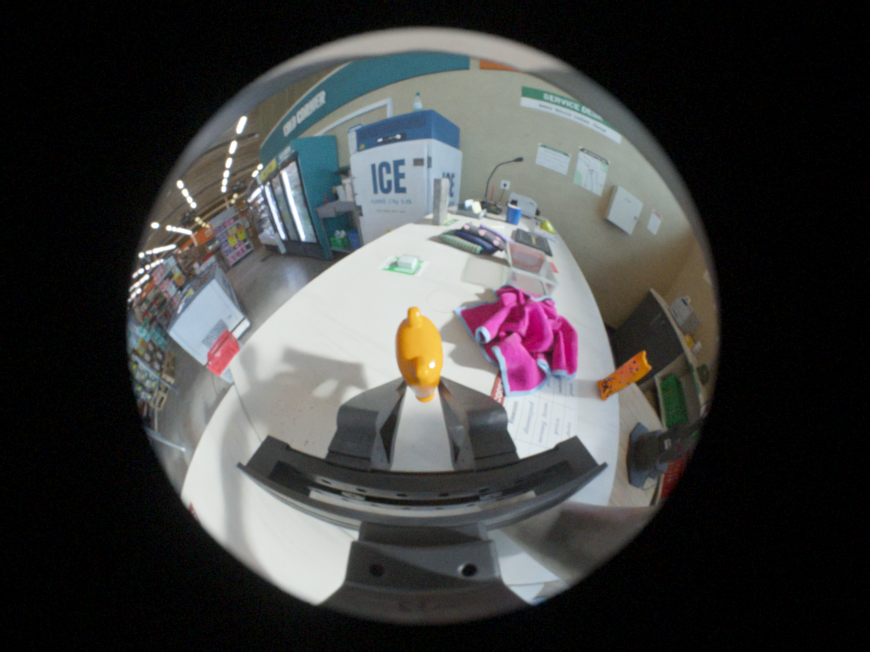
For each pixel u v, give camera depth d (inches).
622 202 19.55
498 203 48.80
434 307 11.41
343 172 62.53
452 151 35.40
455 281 13.42
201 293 26.76
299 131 42.43
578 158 21.51
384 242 18.96
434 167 33.12
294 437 5.67
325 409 6.87
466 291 12.59
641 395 9.08
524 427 6.28
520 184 41.25
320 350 9.08
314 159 46.96
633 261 29.45
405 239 19.42
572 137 16.88
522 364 7.32
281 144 50.83
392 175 36.14
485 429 2.40
